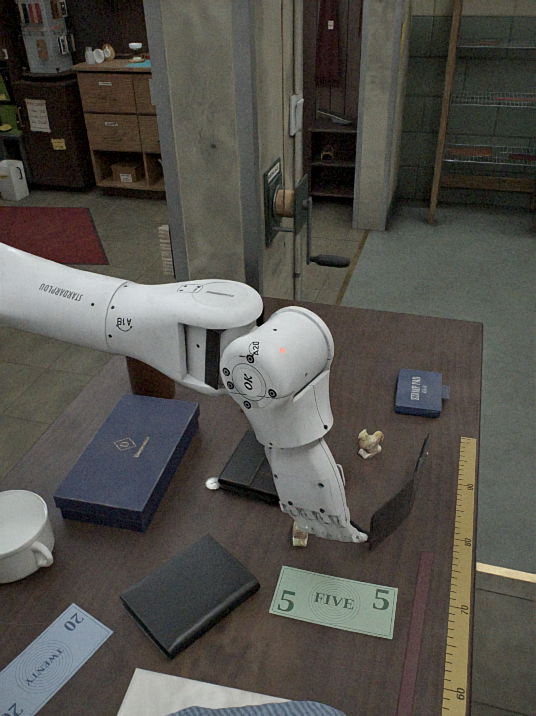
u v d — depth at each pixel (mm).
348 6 3862
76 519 837
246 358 566
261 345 560
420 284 3342
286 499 679
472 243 3756
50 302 656
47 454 949
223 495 871
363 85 3519
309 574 759
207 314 589
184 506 856
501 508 2045
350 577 755
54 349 2910
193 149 1297
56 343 2952
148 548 799
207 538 783
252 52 1172
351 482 885
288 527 821
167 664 671
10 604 736
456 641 683
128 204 4460
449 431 968
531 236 3818
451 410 1010
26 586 756
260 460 889
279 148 1440
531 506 2048
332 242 3823
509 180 4101
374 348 1165
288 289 1714
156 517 841
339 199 4429
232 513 843
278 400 568
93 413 1028
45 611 727
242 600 719
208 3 1137
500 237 3818
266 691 644
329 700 635
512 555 1891
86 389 1083
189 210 1377
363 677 653
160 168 4569
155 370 998
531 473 2171
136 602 710
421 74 3951
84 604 734
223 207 1349
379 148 3683
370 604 723
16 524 828
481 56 3805
